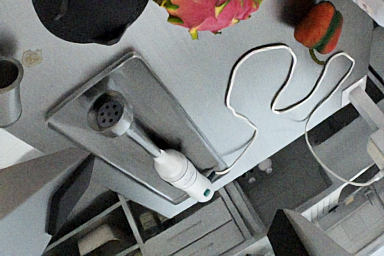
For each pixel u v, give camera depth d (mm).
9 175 58
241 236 1872
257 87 653
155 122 589
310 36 506
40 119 458
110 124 461
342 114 2555
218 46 517
